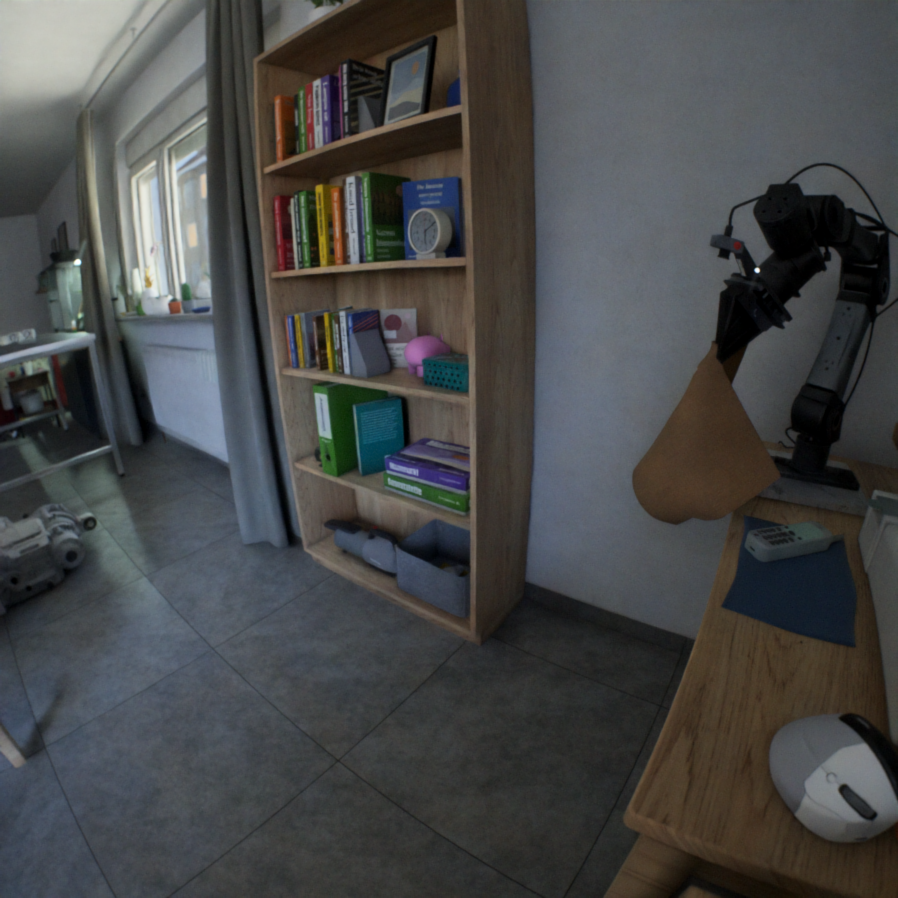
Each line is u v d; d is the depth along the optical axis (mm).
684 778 281
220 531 2060
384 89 1037
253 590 1661
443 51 1102
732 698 342
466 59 812
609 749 1003
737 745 297
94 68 1983
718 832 235
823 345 654
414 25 1046
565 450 1337
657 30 805
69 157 3387
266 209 1359
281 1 1410
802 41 635
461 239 1206
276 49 1106
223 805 871
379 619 1519
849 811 192
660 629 1294
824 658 359
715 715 329
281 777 960
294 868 747
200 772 948
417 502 1357
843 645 367
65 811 771
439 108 1178
